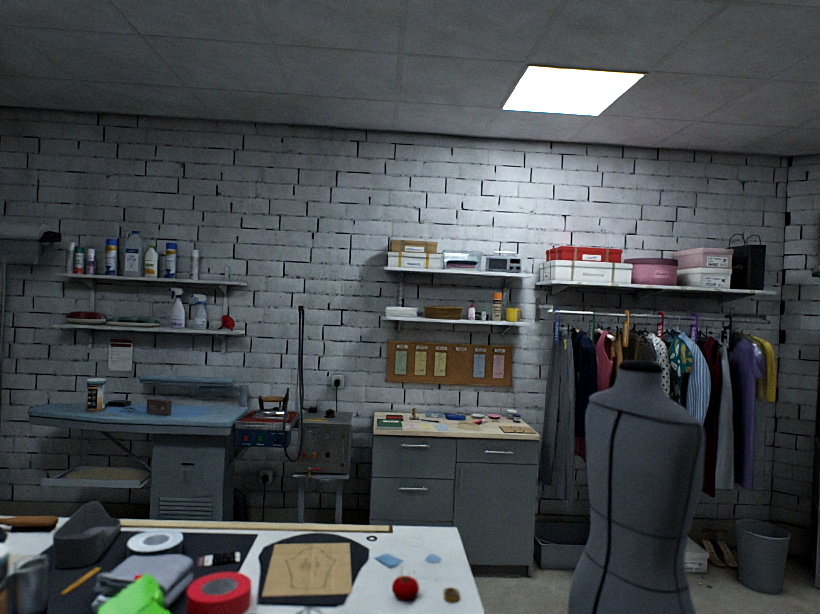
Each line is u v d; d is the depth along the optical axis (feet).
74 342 11.656
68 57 8.882
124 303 11.690
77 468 10.599
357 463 11.991
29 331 11.588
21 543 4.995
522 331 12.150
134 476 10.291
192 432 9.862
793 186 12.377
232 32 7.774
